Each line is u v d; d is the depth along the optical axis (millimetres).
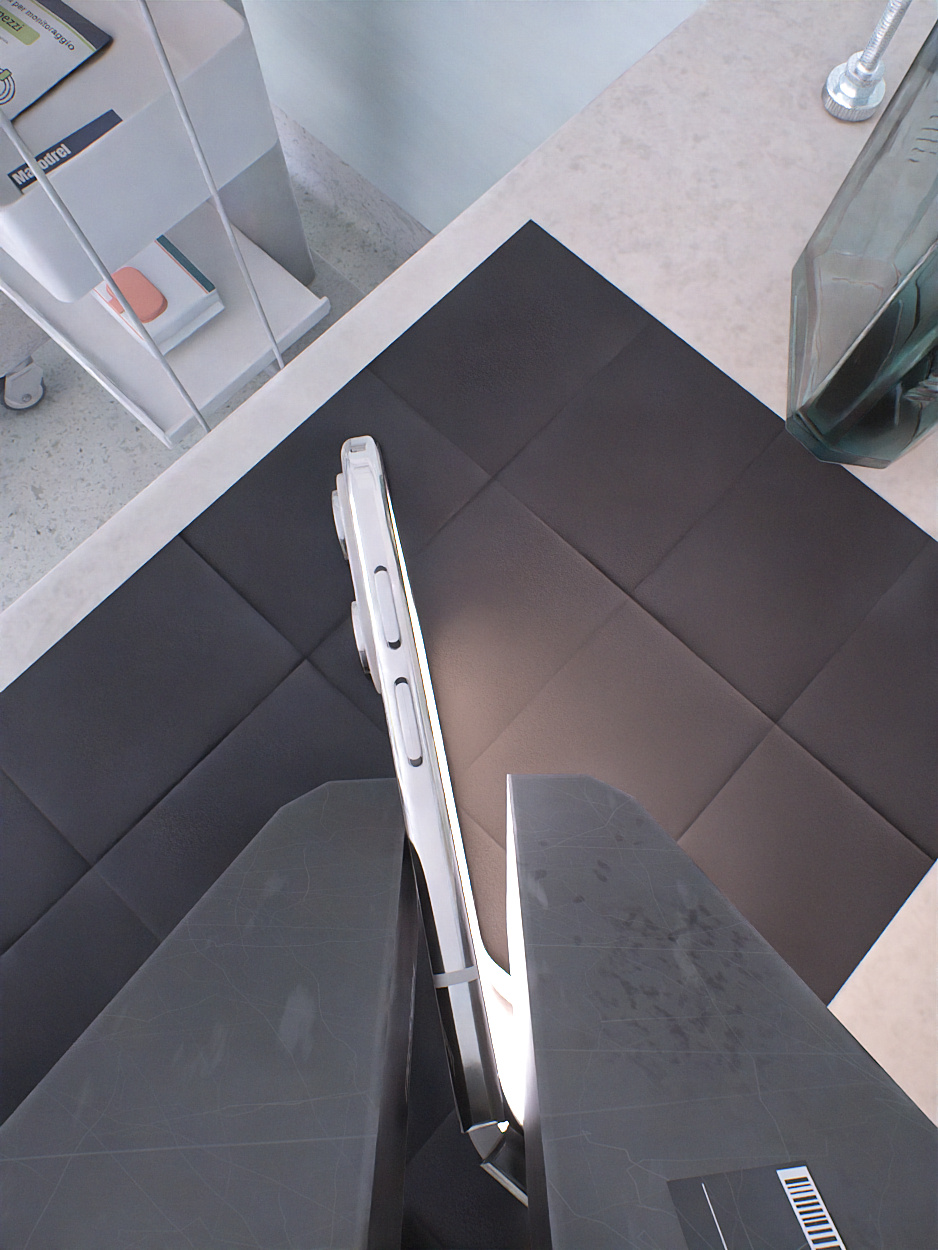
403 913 85
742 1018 67
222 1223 53
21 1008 191
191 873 200
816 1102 61
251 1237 53
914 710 215
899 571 225
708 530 227
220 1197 55
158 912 197
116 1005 69
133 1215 54
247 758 207
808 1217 53
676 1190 55
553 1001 69
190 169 687
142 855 201
